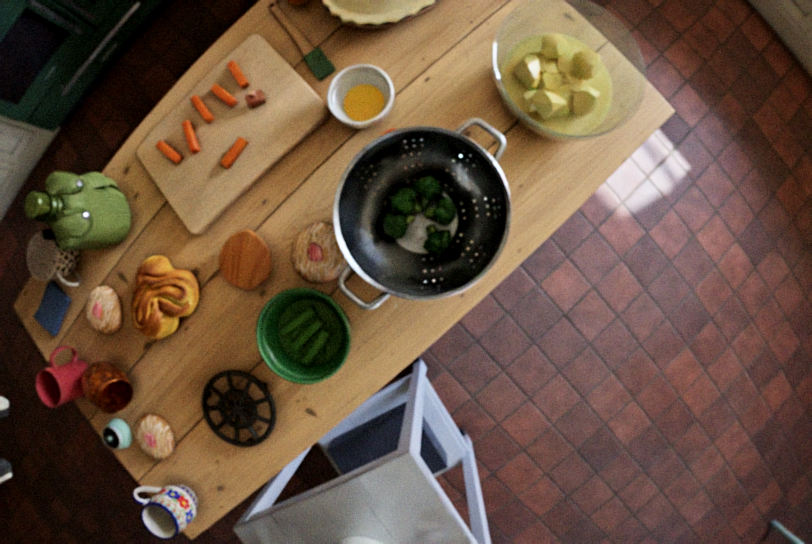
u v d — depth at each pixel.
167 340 0.735
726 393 1.454
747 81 1.373
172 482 0.753
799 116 1.346
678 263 1.460
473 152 0.556
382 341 0.690
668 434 1.492
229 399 0.711
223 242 0.712
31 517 1.910
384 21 0.600
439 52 0.656
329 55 0.676
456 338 1.572
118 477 1.790
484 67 0.649
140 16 1.518
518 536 1.582
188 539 1.762
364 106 0.651
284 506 0.811
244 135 0.677
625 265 1.487
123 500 1.796
